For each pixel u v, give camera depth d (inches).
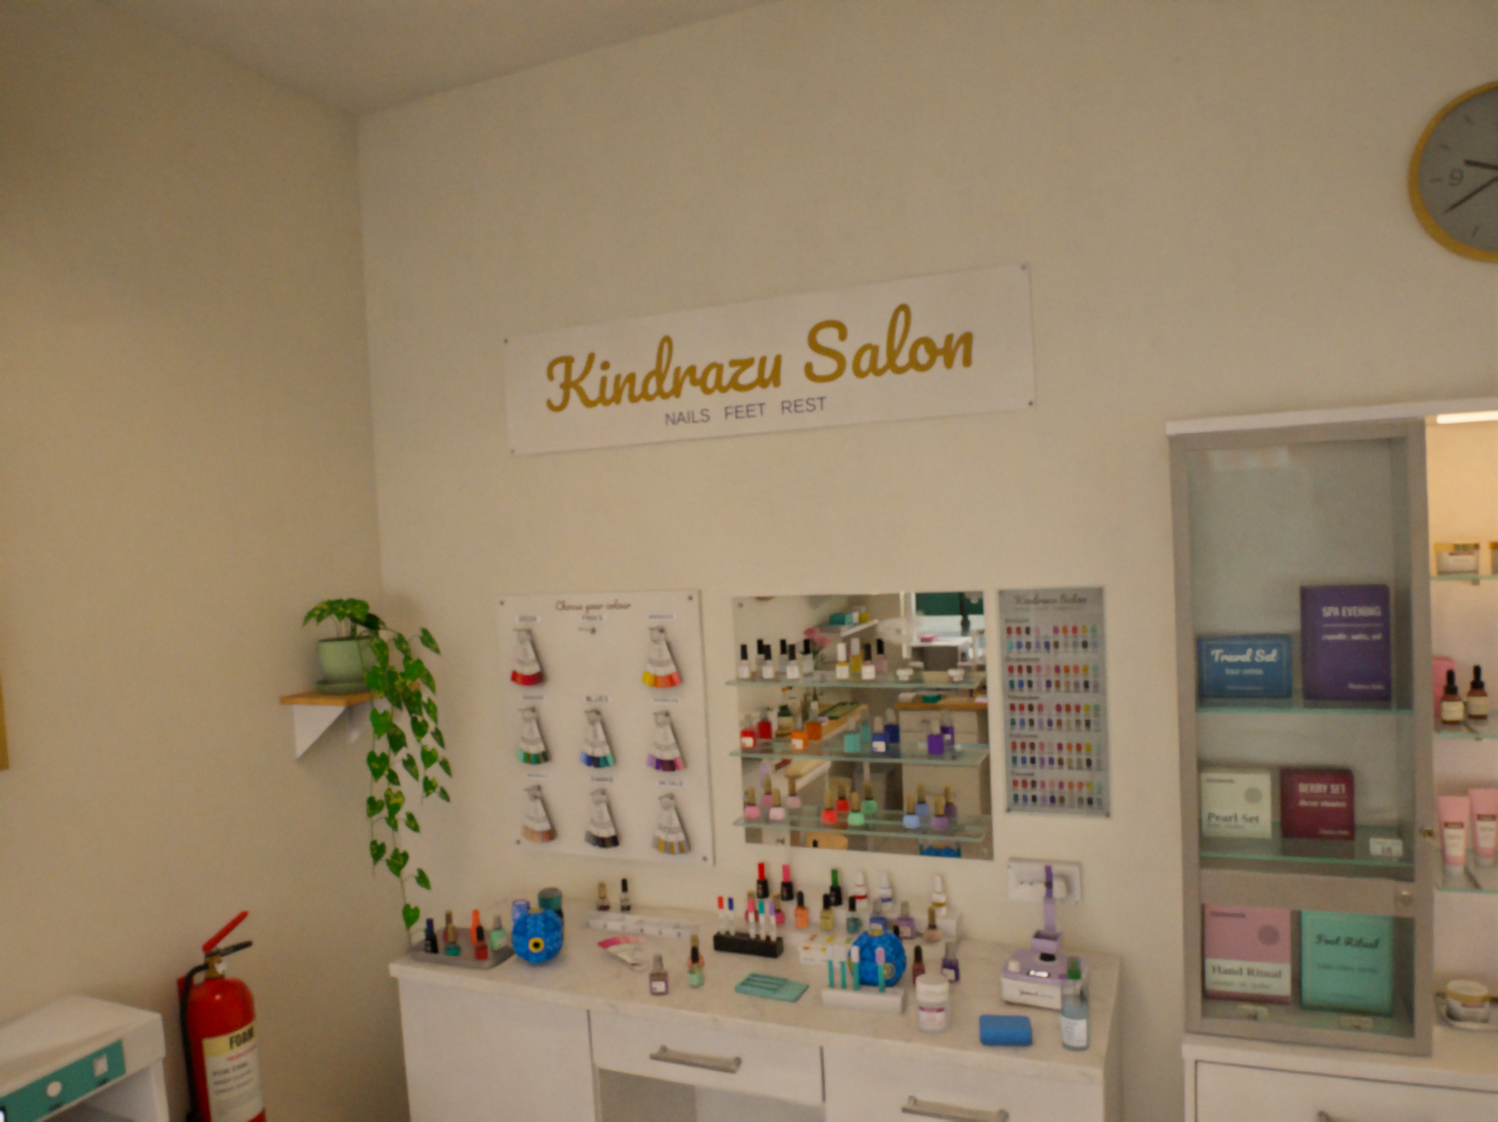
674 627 95.99
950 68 84.01
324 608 96.72
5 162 74.28
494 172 101.85
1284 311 75.55
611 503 98.71
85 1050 67.38
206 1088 82.07
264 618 95.71
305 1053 97.74
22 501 75.18
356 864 105.15
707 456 94.53
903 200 86.19
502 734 105.22
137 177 84.50
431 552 107.44
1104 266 80.32
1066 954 77.79
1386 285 72.82
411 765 97.42
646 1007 78.34
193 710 88.28
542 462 101.48
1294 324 75.34
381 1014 107.35
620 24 91.91
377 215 107.87
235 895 91.38
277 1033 94.82
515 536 103.21
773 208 90.70
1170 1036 81.53
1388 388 73.17
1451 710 67.16
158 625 85.46
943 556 86.62
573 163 98.29
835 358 88.96
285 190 99.27
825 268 89.17
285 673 97.76
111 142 82.31
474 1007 85.96
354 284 107.63
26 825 74.49
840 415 89.08
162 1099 72.96
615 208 96.79
